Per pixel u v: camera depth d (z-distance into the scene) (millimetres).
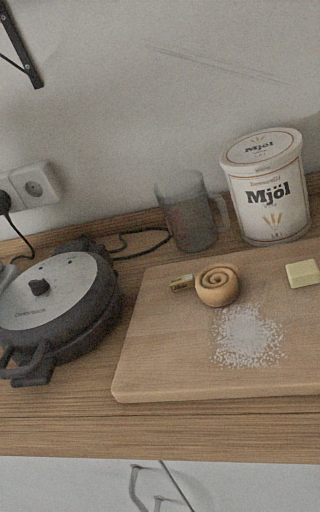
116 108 742
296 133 624
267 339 503
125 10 640
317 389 440
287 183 611
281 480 495
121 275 769
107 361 603
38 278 683
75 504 691
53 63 714
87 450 507
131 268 776
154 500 612
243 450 432
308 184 742
